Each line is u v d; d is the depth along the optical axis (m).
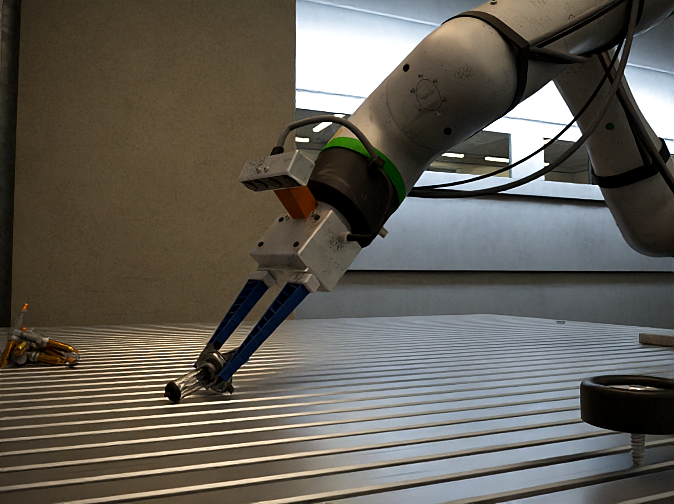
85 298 1.529
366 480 0.308
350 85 2.285
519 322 1.412
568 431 0.405
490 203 2.578
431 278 2.469
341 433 0.404
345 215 0.602
